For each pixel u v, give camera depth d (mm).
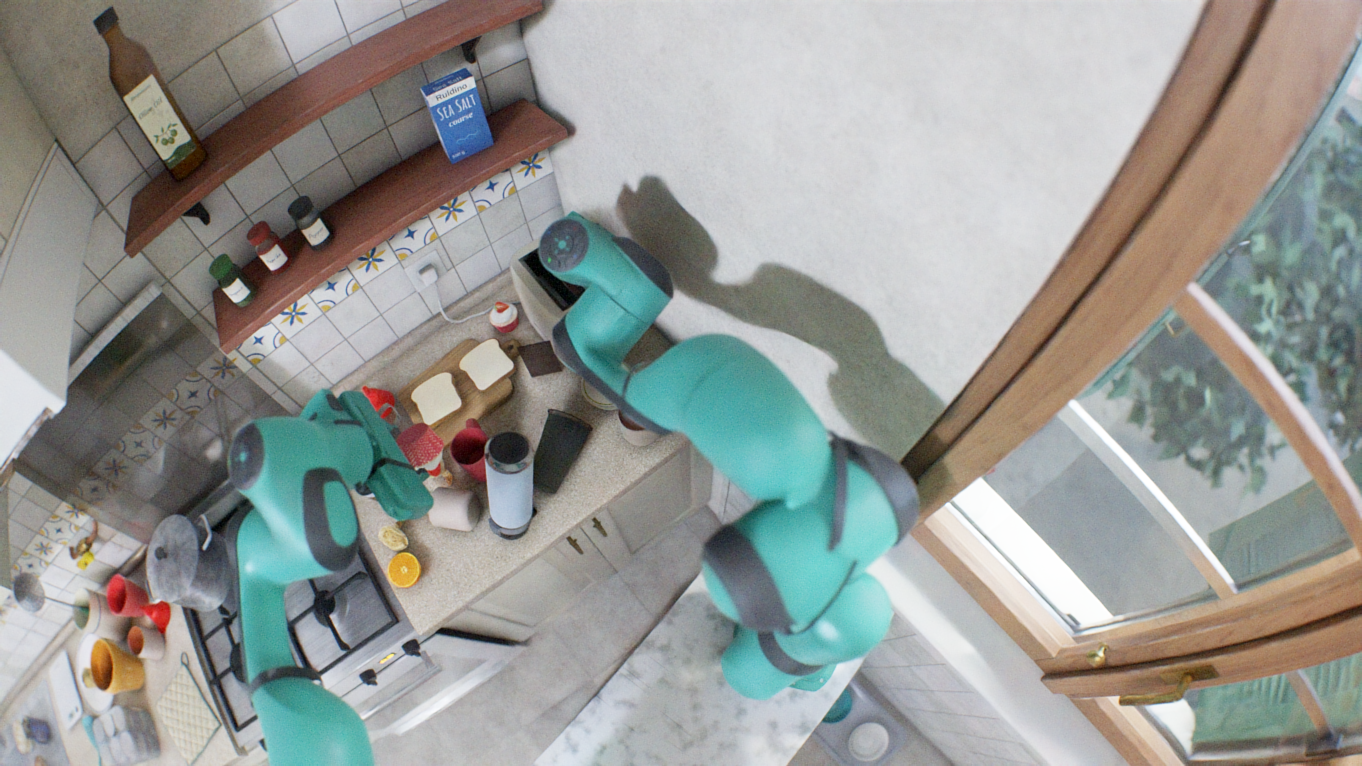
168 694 753
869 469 474
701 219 805
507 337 1249
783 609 436
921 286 524
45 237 333
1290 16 123
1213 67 206
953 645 817
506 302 1301
